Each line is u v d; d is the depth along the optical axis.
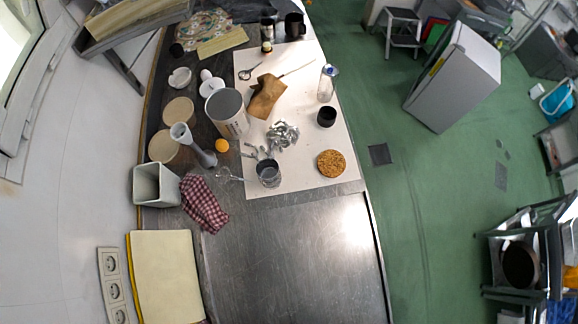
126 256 0.462
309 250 0.621
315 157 0.719
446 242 1.455
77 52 0.332
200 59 0.858
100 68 0.440
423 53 2.133
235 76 0.832
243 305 0.562
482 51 1.057
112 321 0.306
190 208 0.659
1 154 0.141
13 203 0.160
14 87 0.150
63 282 0.227
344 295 0.573
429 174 1.649
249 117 0.768
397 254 1.444
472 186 1.607
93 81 0.414
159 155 0.637
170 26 0.896
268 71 0.839
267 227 0.644
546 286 0.612
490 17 1.240
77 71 0.347
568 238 0.516
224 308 0.557
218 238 0.630
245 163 0.712
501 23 1.276
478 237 1.386
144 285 0.452
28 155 0.209
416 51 2.003
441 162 1.684
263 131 0.750
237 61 0.860
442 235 1.476
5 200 0.142
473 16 1.276
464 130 1.798
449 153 1.713
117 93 0.530
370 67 2.013
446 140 1.756
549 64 1.759
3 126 0.131
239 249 0.621
